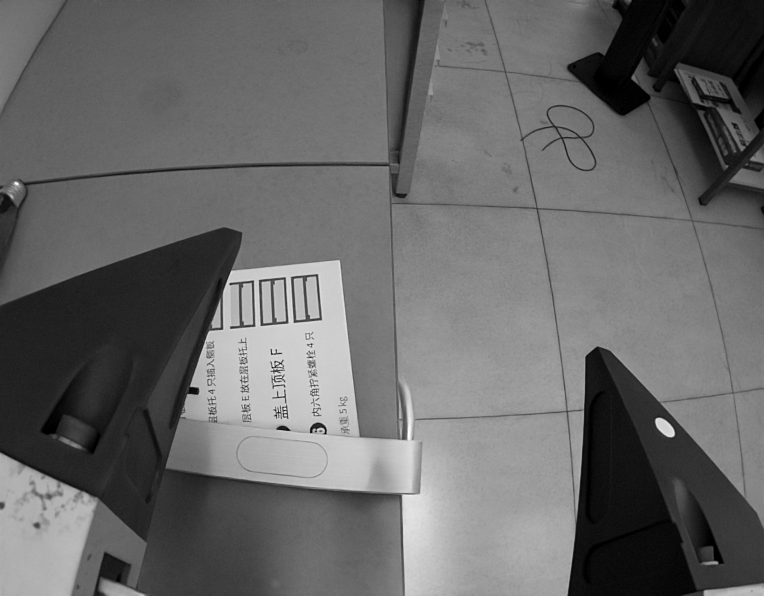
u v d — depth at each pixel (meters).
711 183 1.591
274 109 0.461
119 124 0.446
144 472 0.067
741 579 0.062
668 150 1.627
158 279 0.078
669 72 1.644
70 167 0.423
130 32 0.505
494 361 1.273
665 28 1.851
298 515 0.327
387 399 0.364
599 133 1.615
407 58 0.997
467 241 1.399
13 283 0.372
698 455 0.090
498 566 1.075
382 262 0.405
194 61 0.485
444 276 1.353
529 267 1.384
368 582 0.312
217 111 0.457
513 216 1.444
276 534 0.320
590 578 0.086
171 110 0.455
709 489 0.081
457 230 1.410
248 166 0.435
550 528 1.116
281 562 0.313
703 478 0.084
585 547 0.091
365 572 0.315
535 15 1.867
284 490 0.333
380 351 0.377
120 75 0.474
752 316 1.390
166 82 0.471
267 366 0.366
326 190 0.428
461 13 1.818
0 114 0.453
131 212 0.408
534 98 1.649
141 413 0.059
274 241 0.406
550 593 1.050
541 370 1.272
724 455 1.205
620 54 1.541
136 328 0.067
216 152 0.437
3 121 0.445
